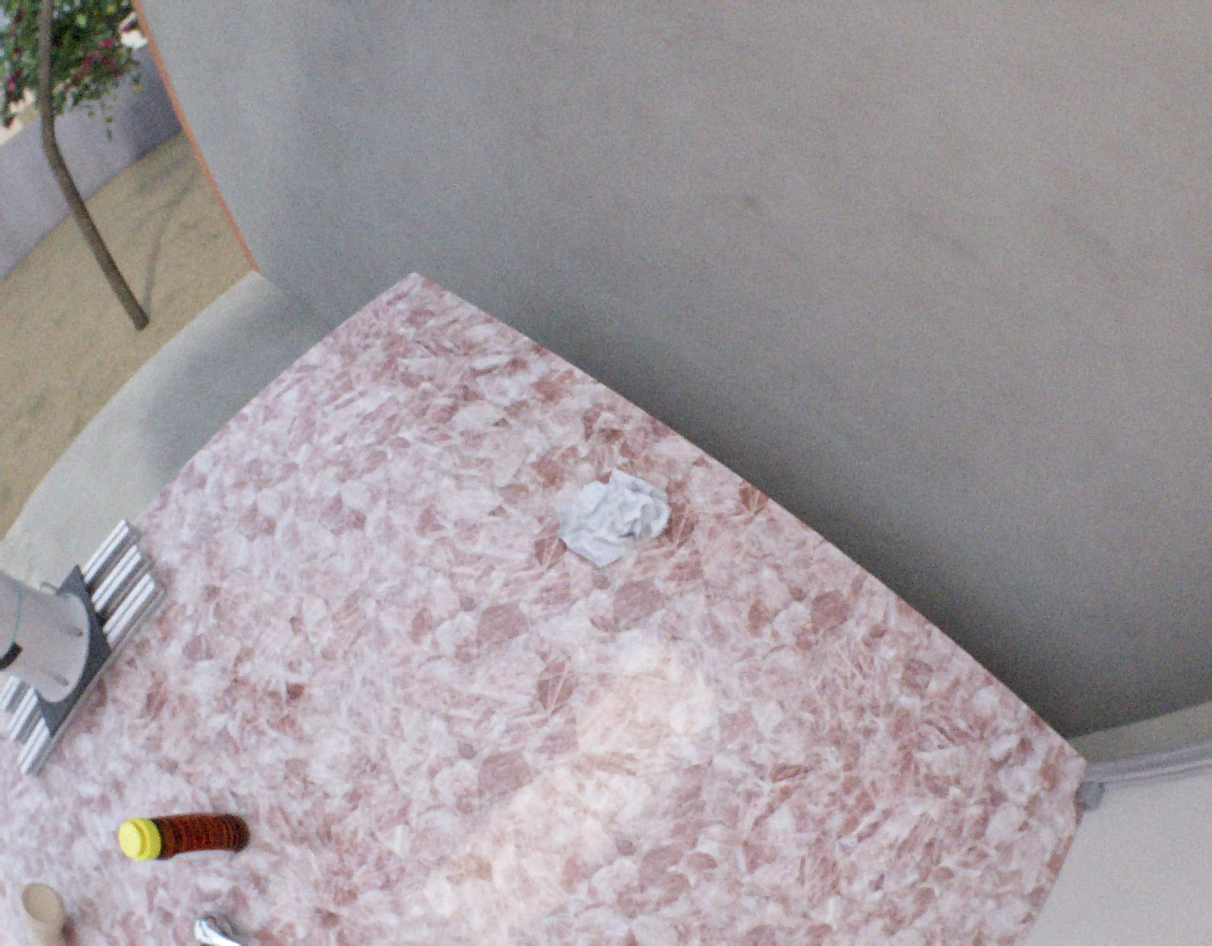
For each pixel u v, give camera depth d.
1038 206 0.294
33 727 0.455
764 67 0.369
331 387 0.696
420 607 0.562
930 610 0.803
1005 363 0.431
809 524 0.888
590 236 0.719
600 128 0.548
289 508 0.613
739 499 0.619
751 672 0.534
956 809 0.458
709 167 0.507
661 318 0.763
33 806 0.408
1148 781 0.346
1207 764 0.259
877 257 0.459
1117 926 0.259
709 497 0.620
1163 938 0.190
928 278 0.434
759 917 0.425
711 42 0.375
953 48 0.242
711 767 0.493
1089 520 0.456
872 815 0.464
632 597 0.569
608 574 0.580
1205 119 0.114
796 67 0.350
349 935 0.408
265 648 0.536
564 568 0.582
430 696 0.521
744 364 0.721
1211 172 0.139
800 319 0.595
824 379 0.639
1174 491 0.337
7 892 0.331
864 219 0.436
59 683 0.441
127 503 1.620
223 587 0.566
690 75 0.422
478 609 0.562
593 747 0.503
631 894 0.439
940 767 0.480
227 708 0.504
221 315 2.058
